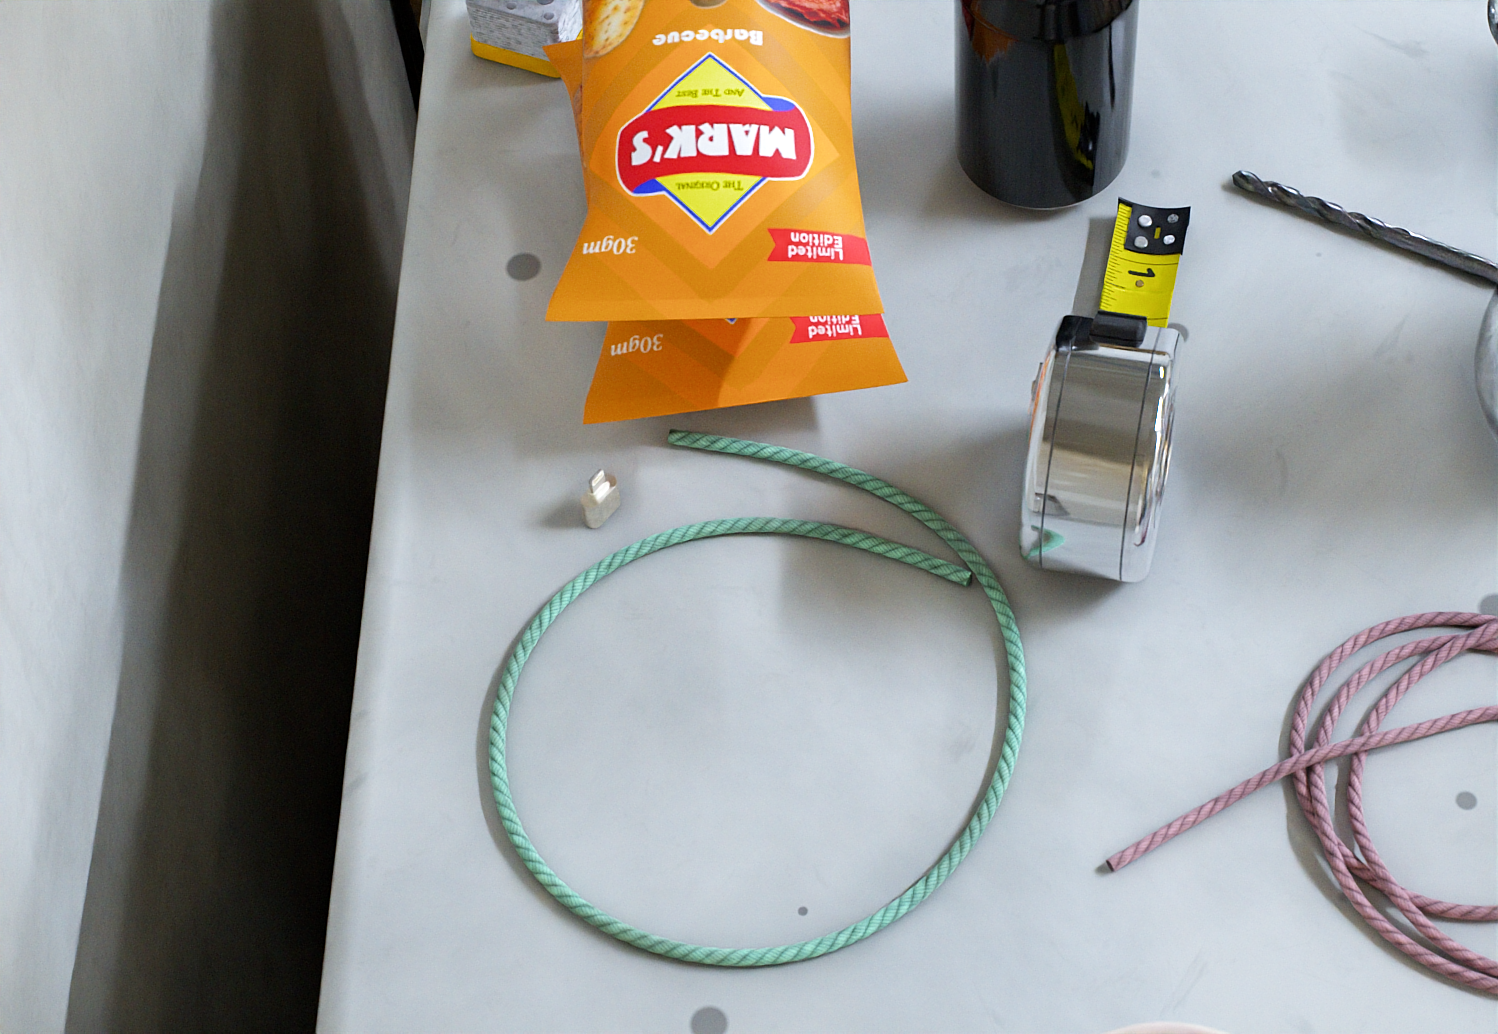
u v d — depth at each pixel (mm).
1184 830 1004
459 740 1040
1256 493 1077
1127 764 1021
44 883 1074
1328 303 1121
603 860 1012
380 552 1086
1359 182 1151
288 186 1487
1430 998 969
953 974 983
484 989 989
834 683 1044
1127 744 1025
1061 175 1126
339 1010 989
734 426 1105
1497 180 1148
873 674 1045
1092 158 1124
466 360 1128
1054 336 1029
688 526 1076
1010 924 991
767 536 1078
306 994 1507
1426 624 1041
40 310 1077
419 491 1097
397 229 1782
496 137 1186
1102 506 1004
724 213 1045
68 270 1112
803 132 1061
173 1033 1250
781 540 1077
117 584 1173
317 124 1557
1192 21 1199
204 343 1315
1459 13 1194
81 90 1132
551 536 1083
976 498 1082
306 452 1522
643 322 1088
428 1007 986
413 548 1084
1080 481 1002
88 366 1137
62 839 1097
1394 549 1061
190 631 1285
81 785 1121
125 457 1187
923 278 1137
